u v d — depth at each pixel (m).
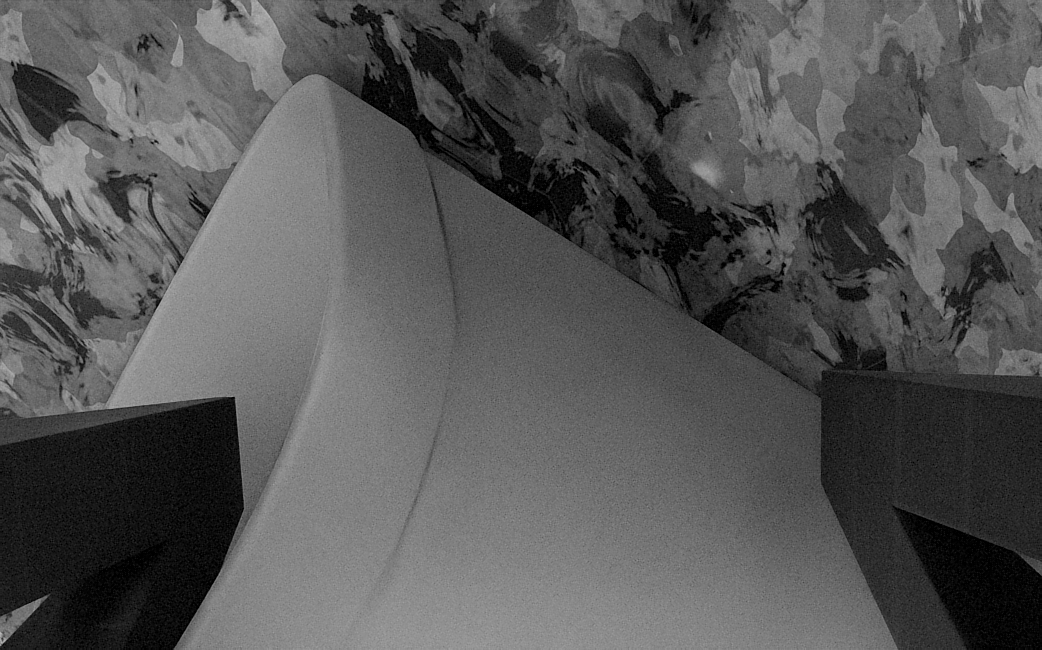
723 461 0.120
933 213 0.160
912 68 0.152
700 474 0.117
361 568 0.098
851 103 0.153
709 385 0.129
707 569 0.114
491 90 0.148
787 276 0.162
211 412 0.119
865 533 0.116
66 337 0.156
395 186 0.117
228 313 0.155
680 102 0.151
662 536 0.112
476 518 0.103
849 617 0.122
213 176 0.149
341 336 0.098
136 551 0.102
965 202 0.160
